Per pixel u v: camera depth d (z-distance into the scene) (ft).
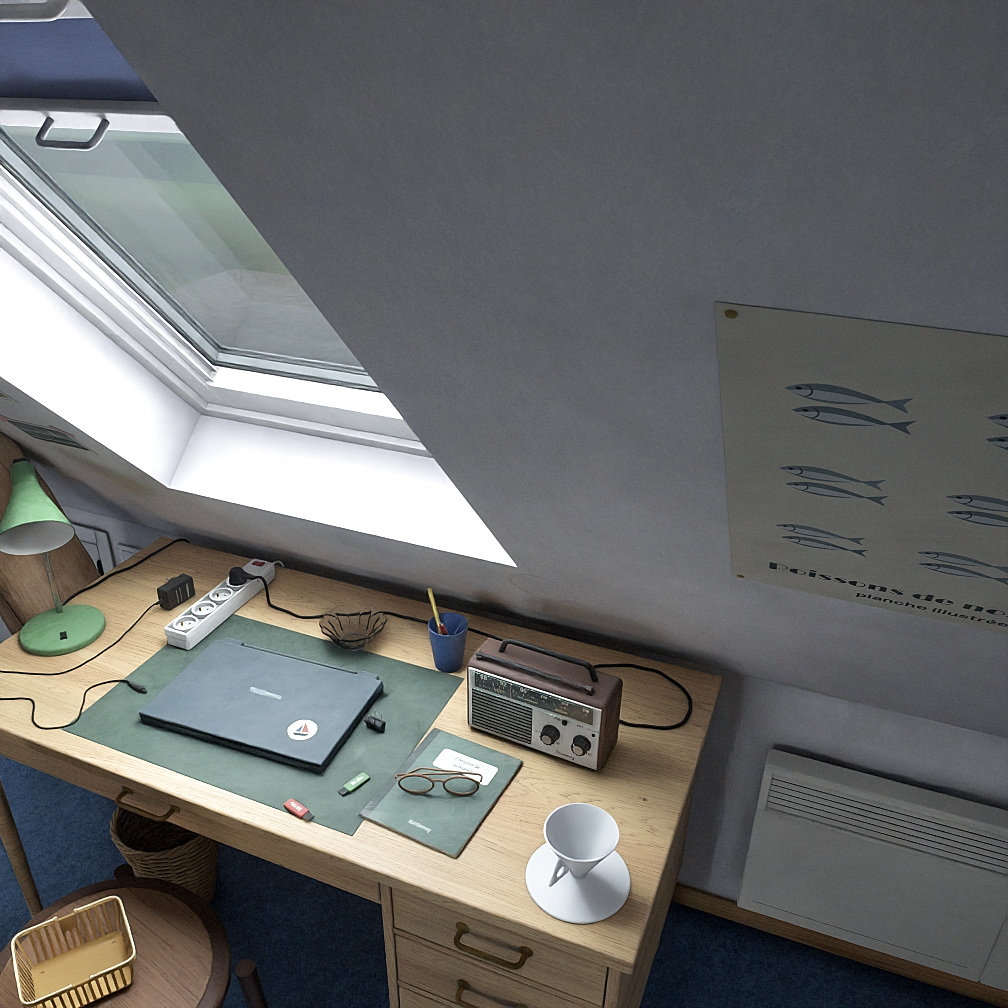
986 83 1.281
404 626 5.939
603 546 4.047
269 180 2.078
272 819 4.458
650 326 2.186
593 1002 4.132
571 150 1.684
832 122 1.436
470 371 2.734
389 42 1.560
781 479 2.785
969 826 5.364
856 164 1.503
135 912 5.038
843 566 3.349
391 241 2.173
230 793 4.606
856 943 6.099
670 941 6.605
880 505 2.745
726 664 5.674
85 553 6.486
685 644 5.476
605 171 1.710
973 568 2.990
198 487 5.628
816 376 2.164
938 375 2.003
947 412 2.136
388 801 4.543
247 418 5.613
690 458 2.852
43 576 6.157
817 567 3.446
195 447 5.753
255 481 5.537
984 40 1.219
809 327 1.982
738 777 6.198
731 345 2.149
